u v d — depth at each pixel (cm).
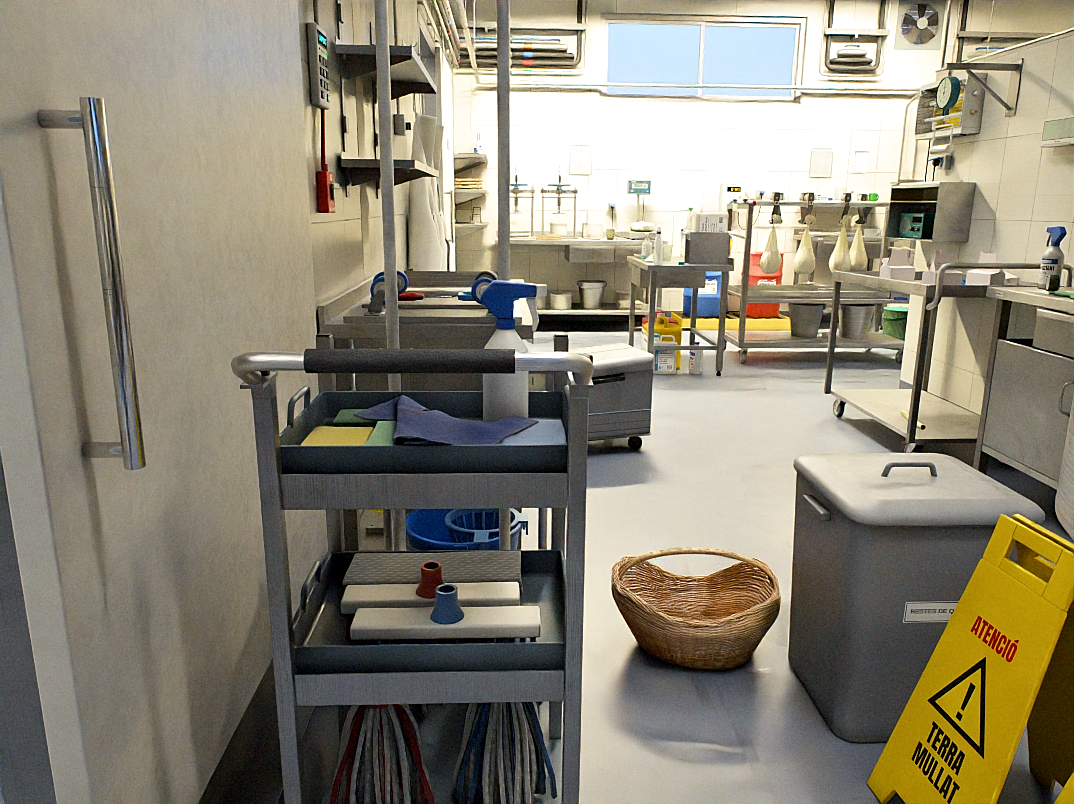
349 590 127.4
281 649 111.3
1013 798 163.6
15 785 104.5
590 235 760.0
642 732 183.0
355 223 269.4
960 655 150.7
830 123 790.0
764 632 206.0
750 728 184.8
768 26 773.5
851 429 434.8
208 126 122.3
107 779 91.2
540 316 823.0
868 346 611.1
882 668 174.7
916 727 157.1
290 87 168.7
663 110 780.3
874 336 640.4
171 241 108.8
